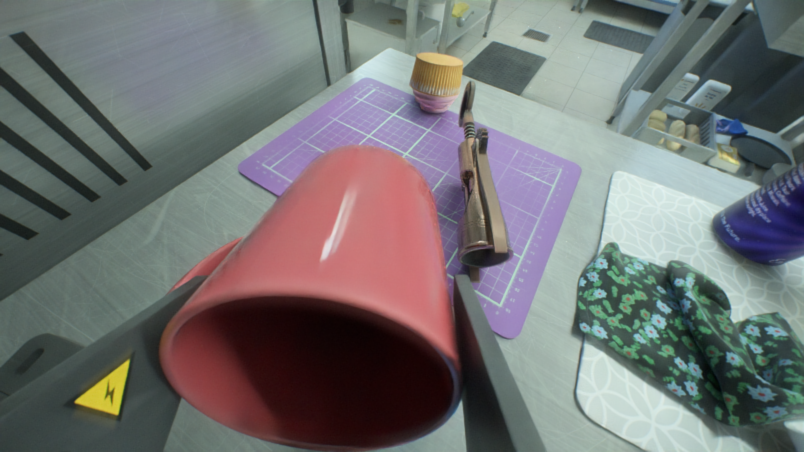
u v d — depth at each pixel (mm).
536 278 229
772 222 222
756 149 1415
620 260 236
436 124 335
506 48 2407
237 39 289
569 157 320
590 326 205
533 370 194
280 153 294
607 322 208
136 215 246
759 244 233
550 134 341
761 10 1096
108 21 208
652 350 193
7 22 173
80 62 206
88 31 202
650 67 1574
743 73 1583
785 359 181
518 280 227
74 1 190
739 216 242
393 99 359
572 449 170
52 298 203
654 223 268
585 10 3026
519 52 2379
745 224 237
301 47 357
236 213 253
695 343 198
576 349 203
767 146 1434
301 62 368
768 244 229
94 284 210
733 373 172
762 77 1685
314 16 352
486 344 62
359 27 1706
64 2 187
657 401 184
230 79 302
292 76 367
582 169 310
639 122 1288
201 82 280
